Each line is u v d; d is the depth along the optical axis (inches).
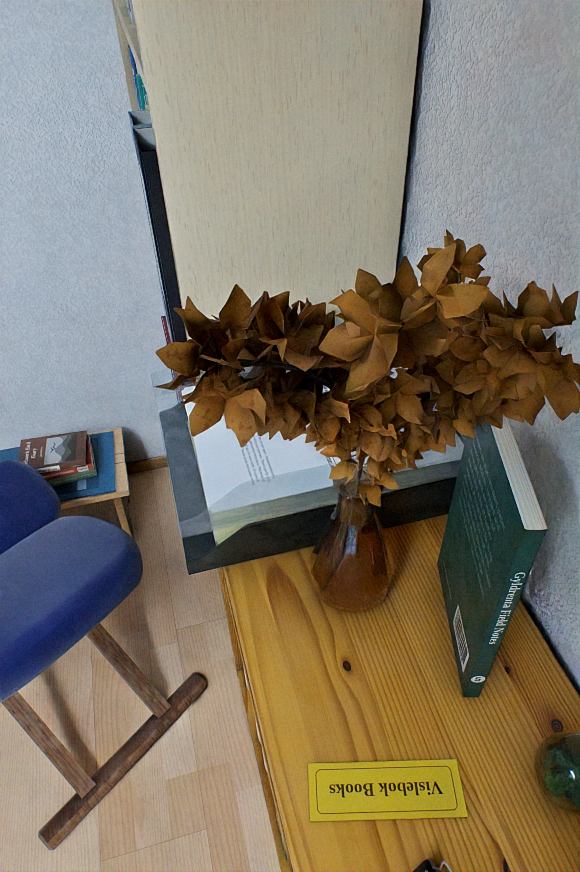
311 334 10.79
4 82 44.95
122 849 45.80
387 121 27.38
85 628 35.71
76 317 58.36
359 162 28.26
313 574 27.53
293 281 31.41
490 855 19.88
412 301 10.48
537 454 24.20
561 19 18.43
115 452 62.96
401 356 10.34
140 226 54.32
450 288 9.37
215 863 45.04
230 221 28.51
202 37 23.51
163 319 57.57
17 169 48.88
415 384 13.44
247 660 24.78
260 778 48.76
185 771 49.50
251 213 28.52
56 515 51.67
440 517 29.63
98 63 45.68
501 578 18.73
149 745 50.01
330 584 27.15
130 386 65.01
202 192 27.32
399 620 25.84
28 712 47.36
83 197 51.52
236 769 49.52
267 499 26.78
